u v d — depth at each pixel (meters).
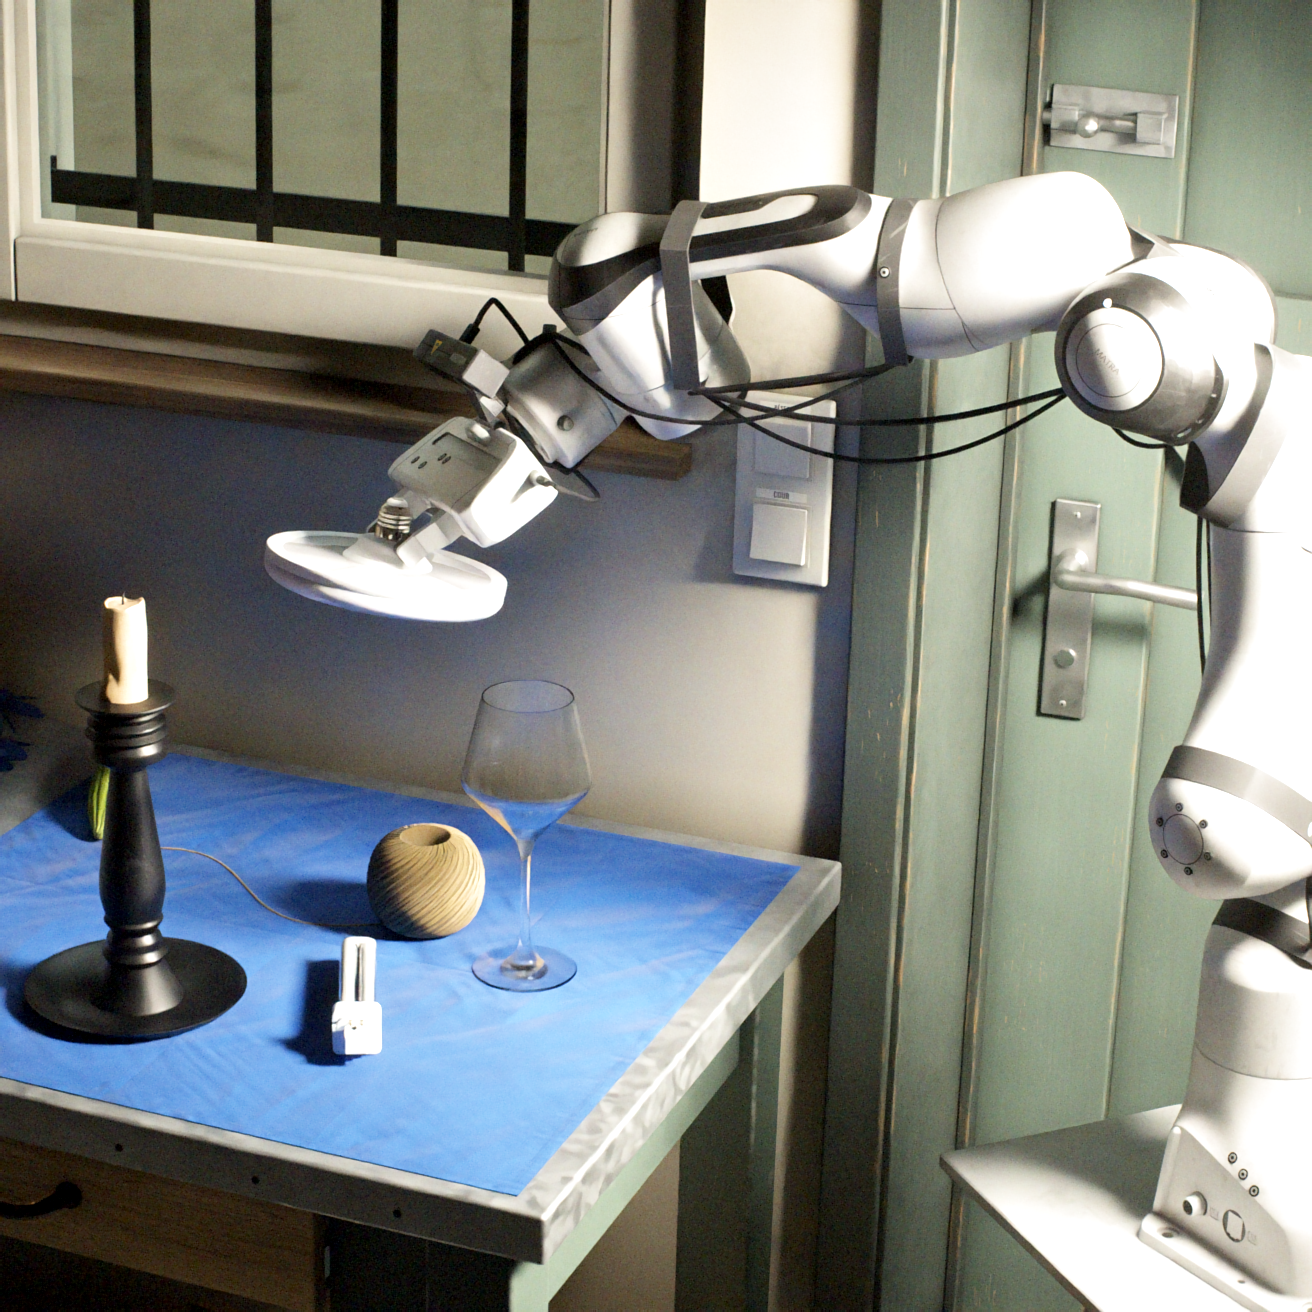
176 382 2.632
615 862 2.518
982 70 2.391
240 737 2.735
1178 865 2.075
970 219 2.123
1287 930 2.147
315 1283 2.116
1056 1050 2.827
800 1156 2.663
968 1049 2.824
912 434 2.405
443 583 2.324
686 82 2.460
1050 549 2.678
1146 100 2.523
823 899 2.497
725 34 2.373
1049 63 2.545
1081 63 2.535
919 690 2.487
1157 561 2.668
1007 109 2.480
